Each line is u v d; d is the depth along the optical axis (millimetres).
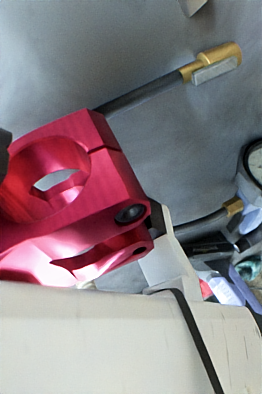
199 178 223
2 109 92
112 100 113
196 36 100
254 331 127
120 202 57
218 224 326
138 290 380
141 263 109
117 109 116
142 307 63
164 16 85
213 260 328
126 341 56
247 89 148
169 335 69
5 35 65
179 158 188
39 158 67
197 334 77
